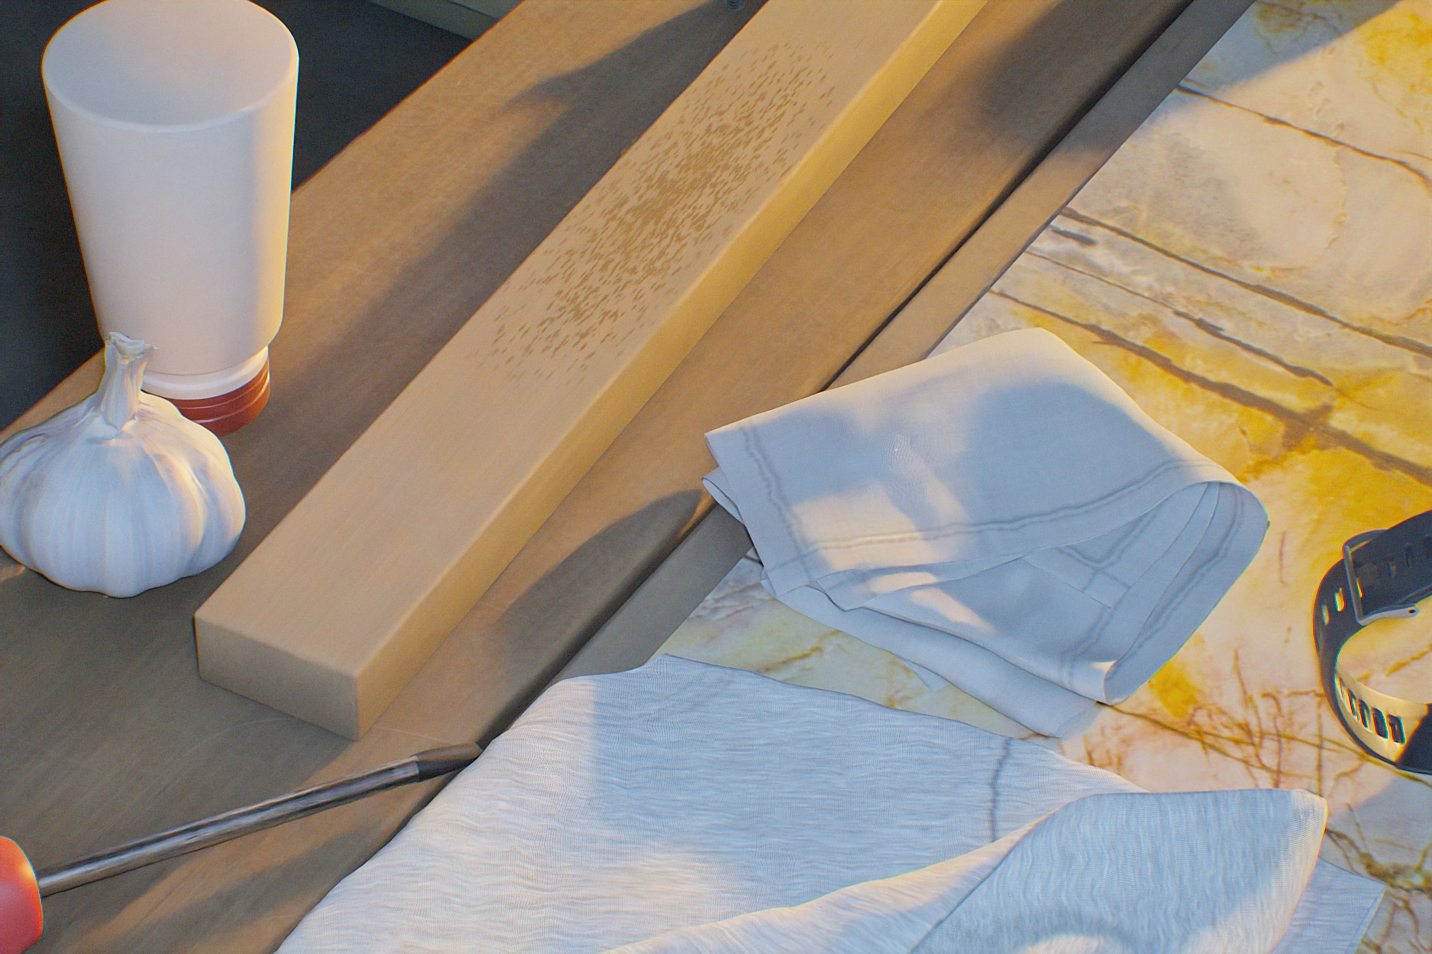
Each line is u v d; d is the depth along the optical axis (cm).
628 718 87.1
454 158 105.0
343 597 87.5
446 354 94.7
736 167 101.2
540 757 85.2
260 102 87.8
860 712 87.6
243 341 92.6
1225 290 100.9
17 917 80.2
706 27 110.5
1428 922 83.3
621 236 98.7
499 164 104.8
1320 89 108.5
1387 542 83.2
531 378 94.0
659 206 99.7
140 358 86.8
